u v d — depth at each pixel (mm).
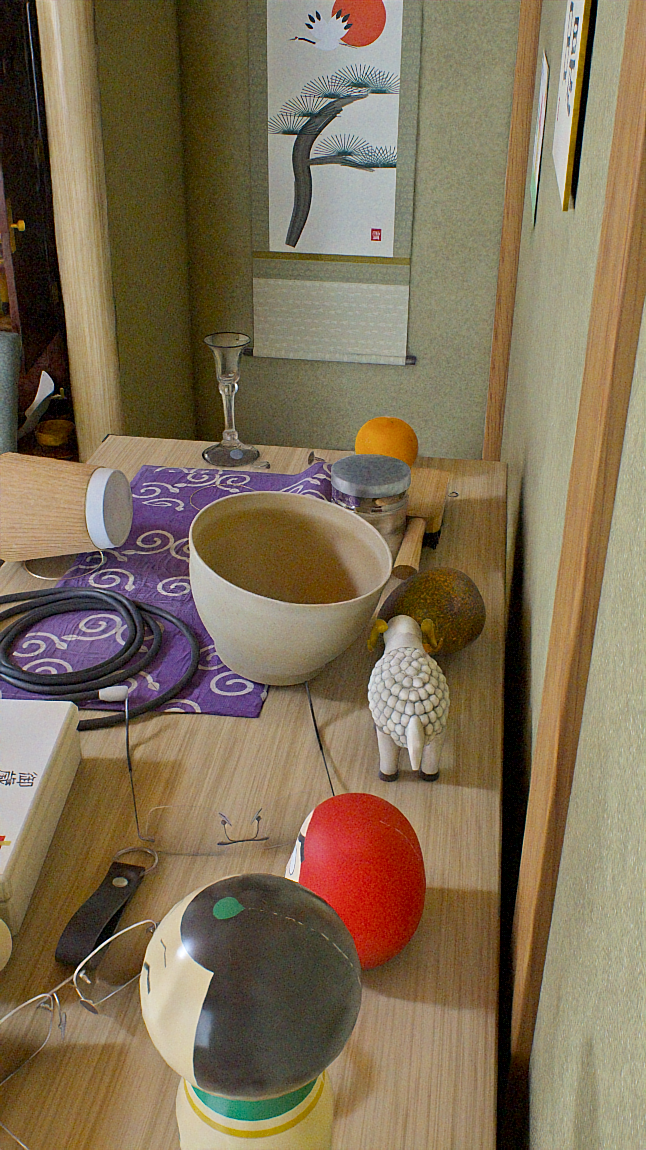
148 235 2831
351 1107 588
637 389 418
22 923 695
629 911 343
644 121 390
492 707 897
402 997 650
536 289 1346
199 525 909
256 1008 352
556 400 848
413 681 793
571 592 498
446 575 923
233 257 3205
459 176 3011
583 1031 421
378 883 626
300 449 1342
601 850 414
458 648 928
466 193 3029
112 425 2606
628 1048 325
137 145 2686
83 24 2209
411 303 3194
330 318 3242
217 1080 357
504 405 2428
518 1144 650
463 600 913
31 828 702
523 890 635
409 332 3234
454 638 915
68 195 2347
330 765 832
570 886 502
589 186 704
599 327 470
